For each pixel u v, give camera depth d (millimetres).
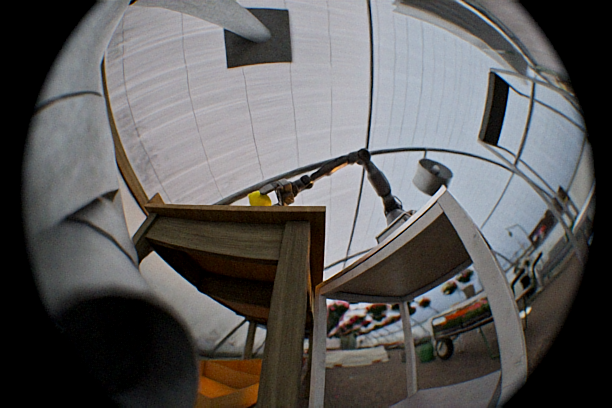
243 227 415
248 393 225
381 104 1309
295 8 596
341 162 690
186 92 610
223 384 302
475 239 162
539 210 942
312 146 1312
